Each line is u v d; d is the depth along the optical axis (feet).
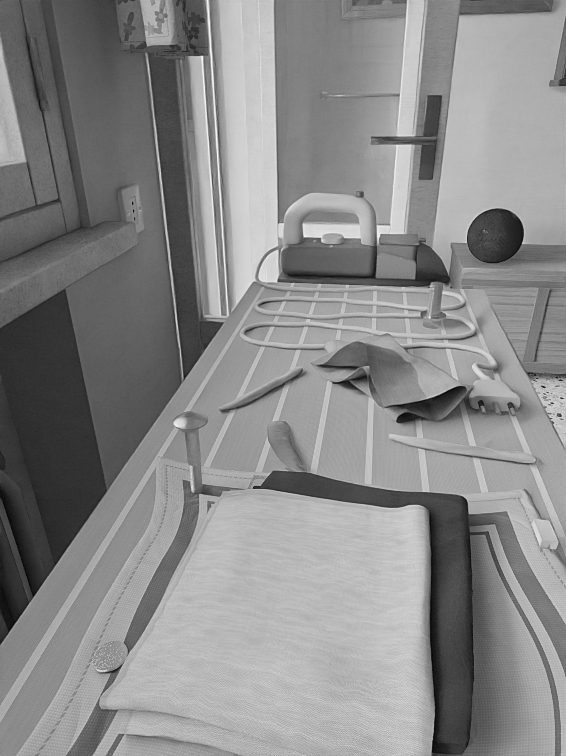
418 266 2.799
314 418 1.637
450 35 2.977
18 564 3.020
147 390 3.498
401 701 0.807
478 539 1.181
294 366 1.953
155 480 1.382
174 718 0.816
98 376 2.843
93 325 2.758
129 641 0.971
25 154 2.215
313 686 0.829
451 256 8.450
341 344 1.983
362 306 2.497
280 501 1.236
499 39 7.237
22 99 2.167
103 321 2.860
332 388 1.802
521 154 7.812
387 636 0.917
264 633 0.928
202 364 1.979
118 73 2.856
